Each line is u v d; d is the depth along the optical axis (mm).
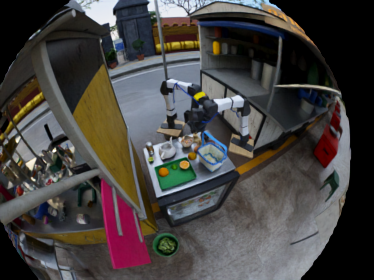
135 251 435
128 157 1069
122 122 1268
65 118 255
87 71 471
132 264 345
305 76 1711
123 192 572
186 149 1114
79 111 358
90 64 521
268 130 1456
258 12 467
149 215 1092
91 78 524
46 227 740
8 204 54
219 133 2451
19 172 739
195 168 990
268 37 1726
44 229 722
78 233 808
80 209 880
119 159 752
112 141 706
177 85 889
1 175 1183
